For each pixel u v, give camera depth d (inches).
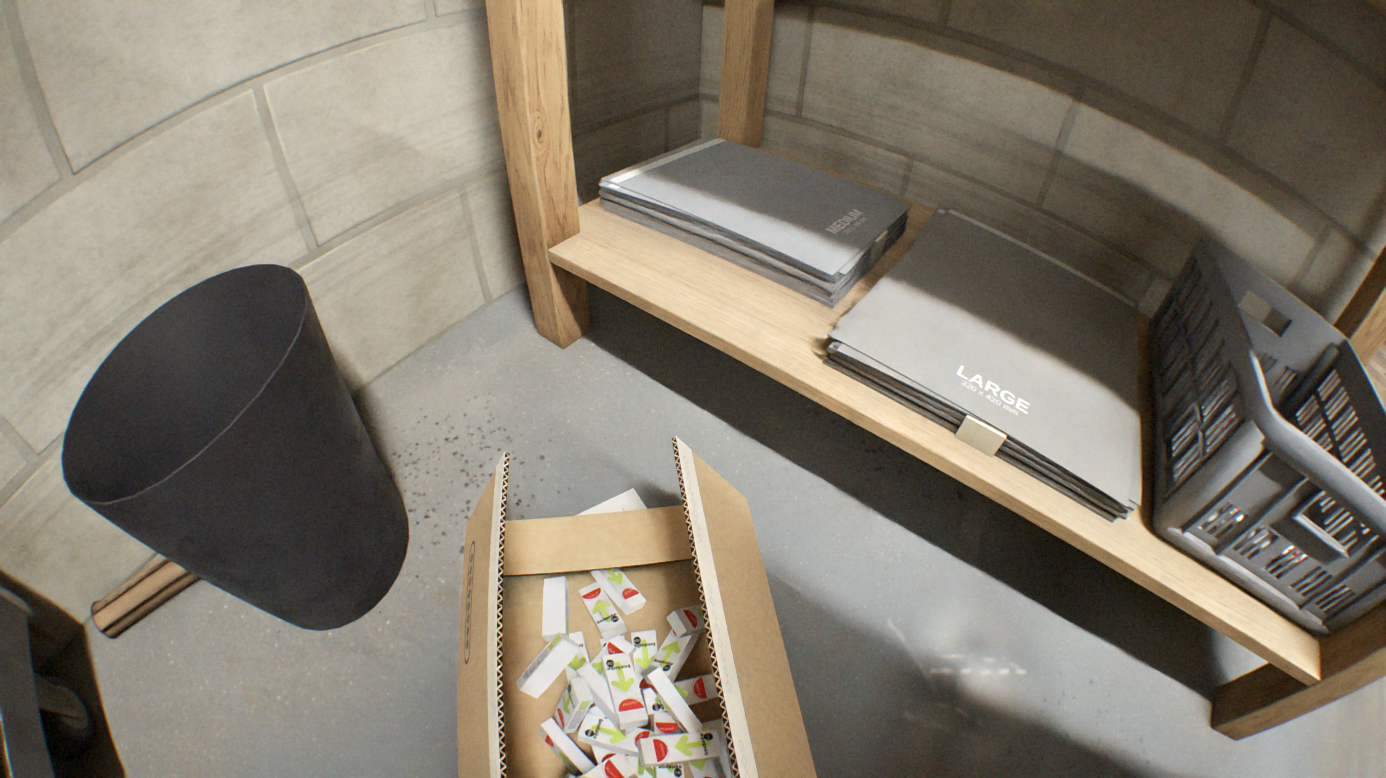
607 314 31.25
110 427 10.58
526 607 18.31
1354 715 9.82
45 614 10.28
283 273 14.37
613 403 26.23
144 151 11.00
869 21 26.57
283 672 14.73
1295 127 13.22
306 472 12.45
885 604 19.14
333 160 18.61
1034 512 14.88
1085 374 17.84
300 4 13.37
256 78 13.68
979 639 17.84
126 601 13.16
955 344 18.58
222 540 10.21
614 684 14.38
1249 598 11.39
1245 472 10.40
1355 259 13.27
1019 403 16.49
